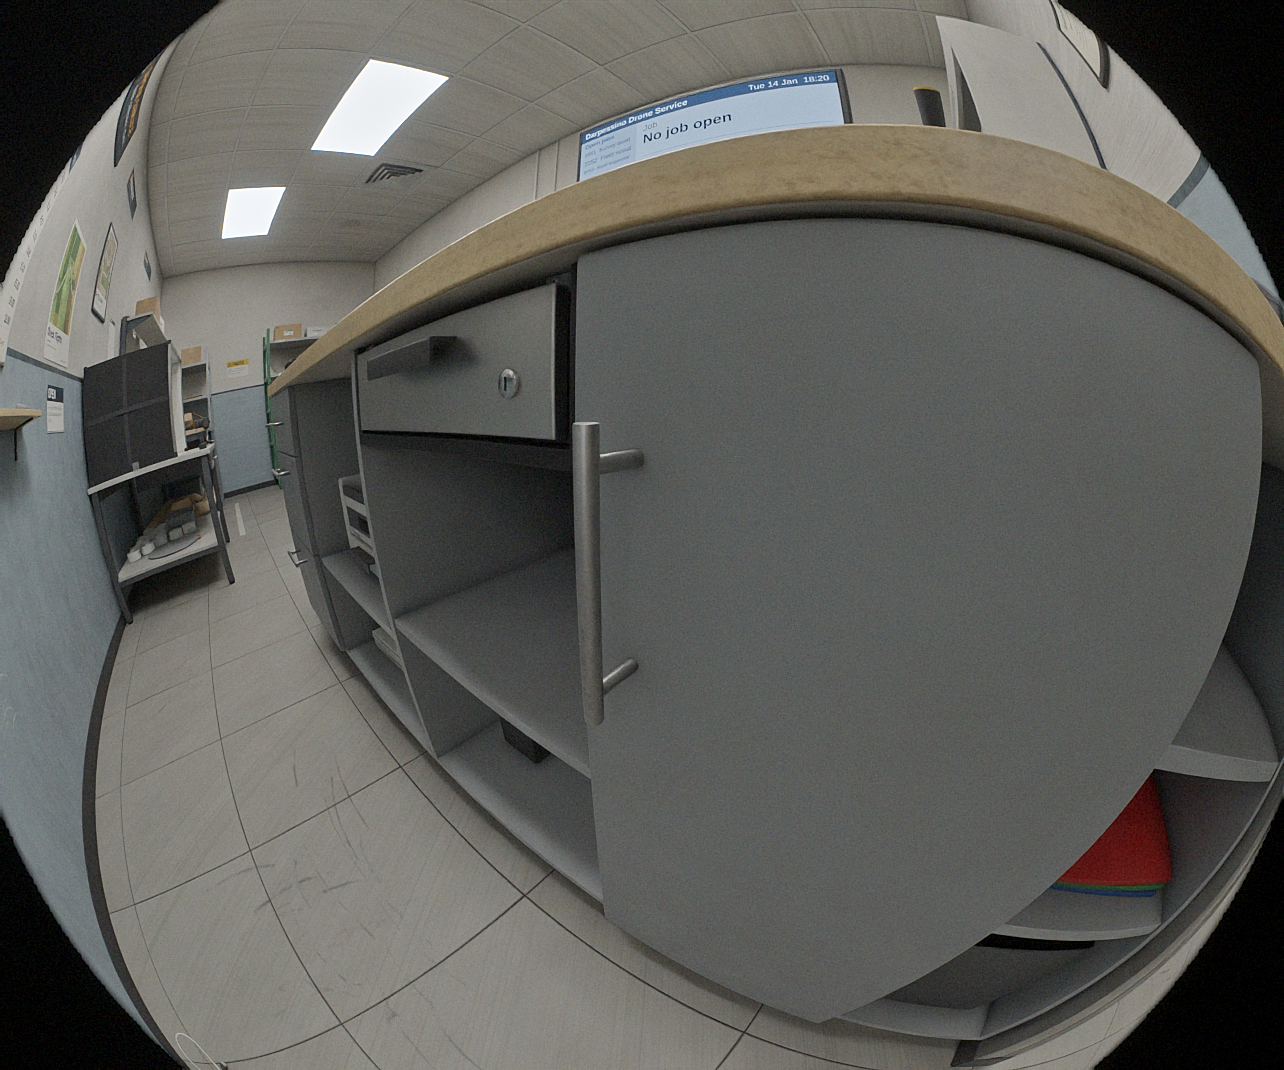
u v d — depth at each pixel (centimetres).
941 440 12.7
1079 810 10.4
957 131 6.8
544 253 20.1
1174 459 6.2
